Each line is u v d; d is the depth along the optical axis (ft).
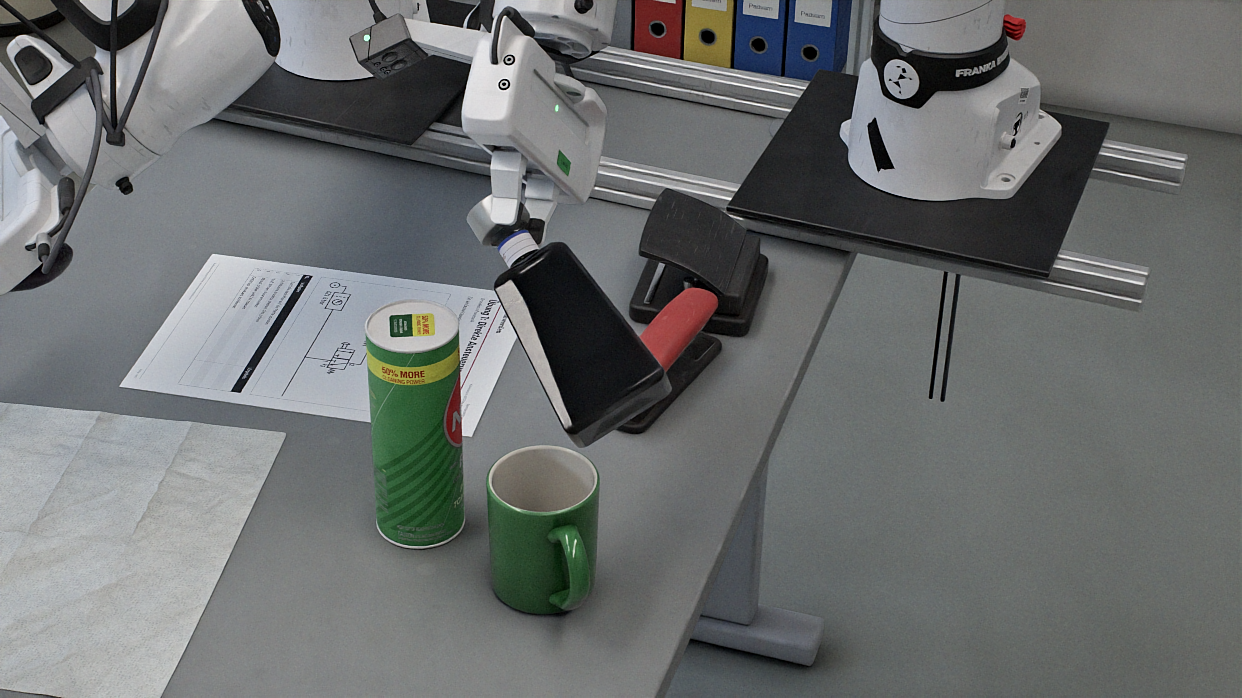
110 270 6.195
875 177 6.418
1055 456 9.502
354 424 5.599
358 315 6.019
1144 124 12.082
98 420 5.584
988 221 6.276
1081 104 12.204
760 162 6.543
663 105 7.092
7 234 5.024
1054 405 9.822
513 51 4.653
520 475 5.038
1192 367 10.096
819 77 7.017
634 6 11.452
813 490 9.270
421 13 7.292
